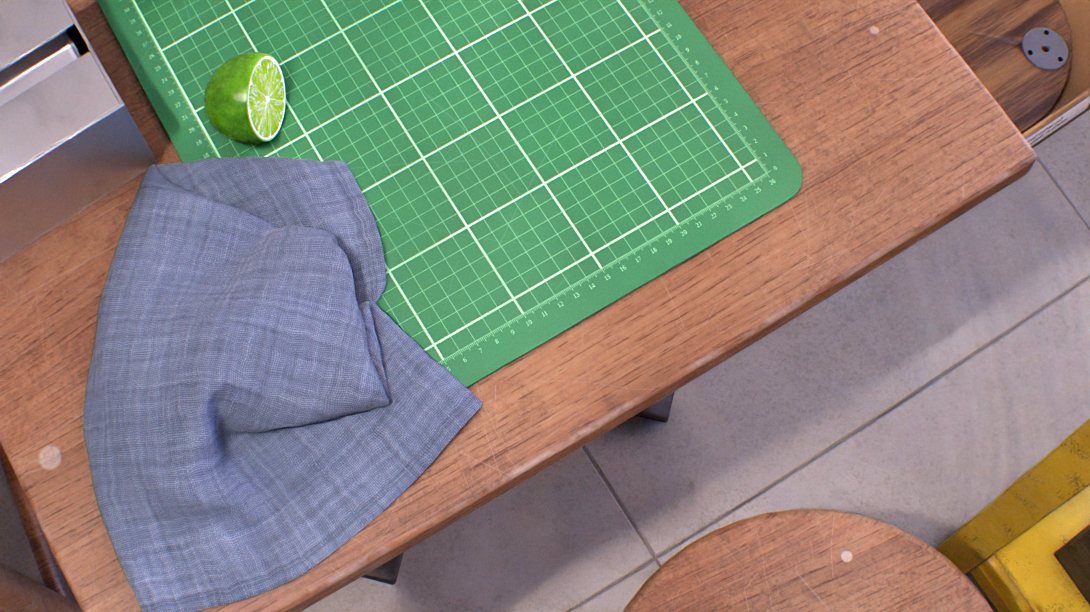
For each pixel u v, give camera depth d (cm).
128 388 76.6
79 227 83.5
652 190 83.6
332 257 79.5
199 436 75.2
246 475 77.8
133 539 76.2
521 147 84.6
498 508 146.8
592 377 80.2
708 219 83.0
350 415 78.6
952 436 148.7
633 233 82.7
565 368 80.4
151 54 87.0
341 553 77.0
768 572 99.4
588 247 82.5
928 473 147.5
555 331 80.8
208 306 77.7
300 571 76.5
